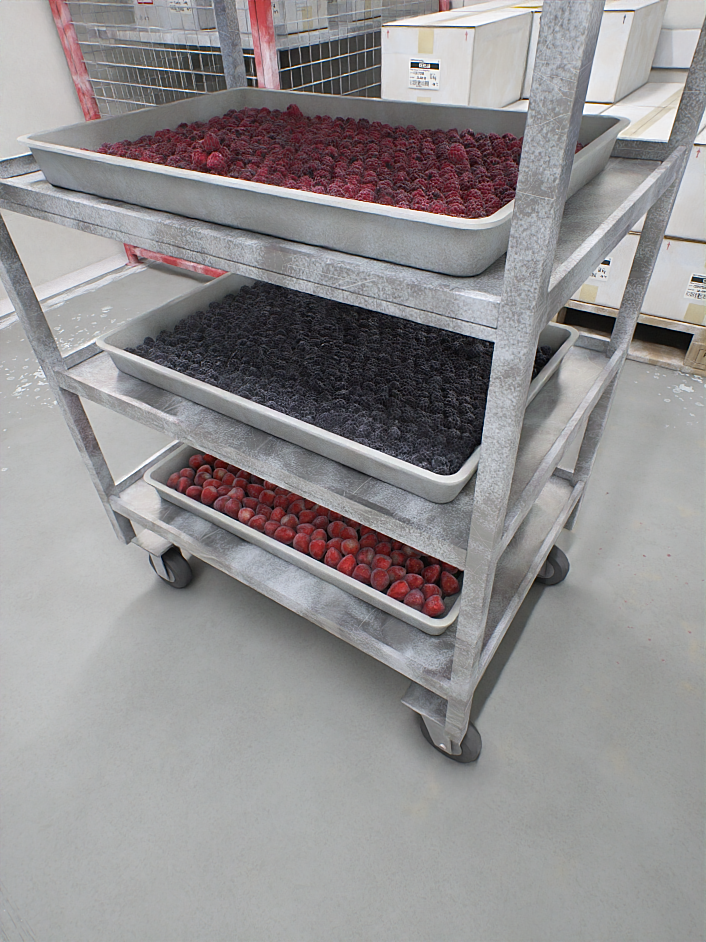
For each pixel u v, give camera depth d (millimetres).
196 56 2538
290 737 971
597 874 821
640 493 1379
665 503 1352
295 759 944
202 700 1025
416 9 2398
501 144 710
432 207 540
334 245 538
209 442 739
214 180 557
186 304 981
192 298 988
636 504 1352
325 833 865
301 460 726
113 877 836
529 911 792
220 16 929
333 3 2029
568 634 1101
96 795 917
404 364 834
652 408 1632
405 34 1679
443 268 490
